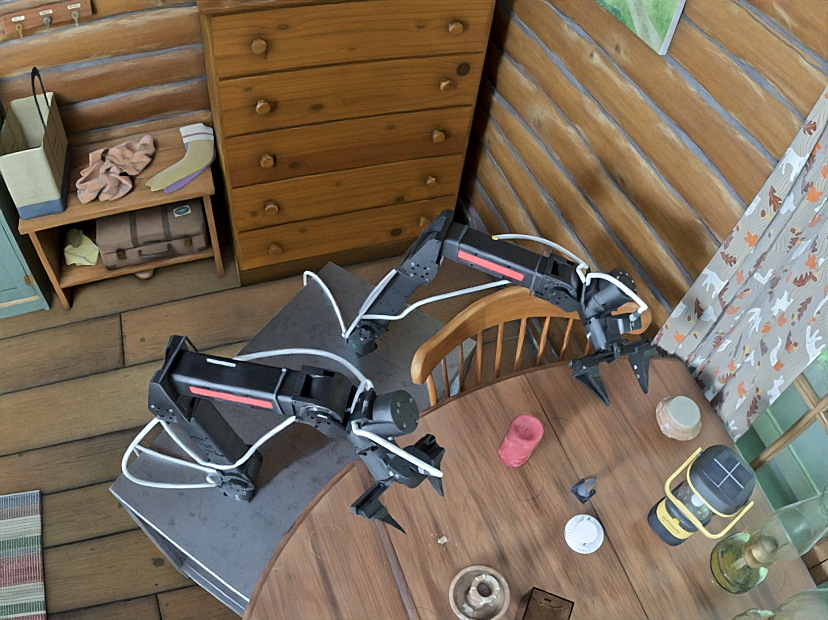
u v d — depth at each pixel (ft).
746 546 3.249
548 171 6.353
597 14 4.929
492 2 5.726
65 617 5.008
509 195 7.343
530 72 6.220
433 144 6.969
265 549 3.678
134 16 5.976
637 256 5.265
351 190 7.096
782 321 3.630
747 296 3.867
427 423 4.041
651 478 3.931
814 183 3.020
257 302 7.561
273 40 5.297
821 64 3.081
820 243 3.092
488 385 4.279
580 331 6.427
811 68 3.140
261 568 3.600
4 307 6.863
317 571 3.371
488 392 4.234
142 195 6.400
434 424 4.041
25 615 4.906
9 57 5.672
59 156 6.148
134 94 6.711
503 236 3.801
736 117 3.838
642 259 5.200
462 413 4.113
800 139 3.012
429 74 6.187
